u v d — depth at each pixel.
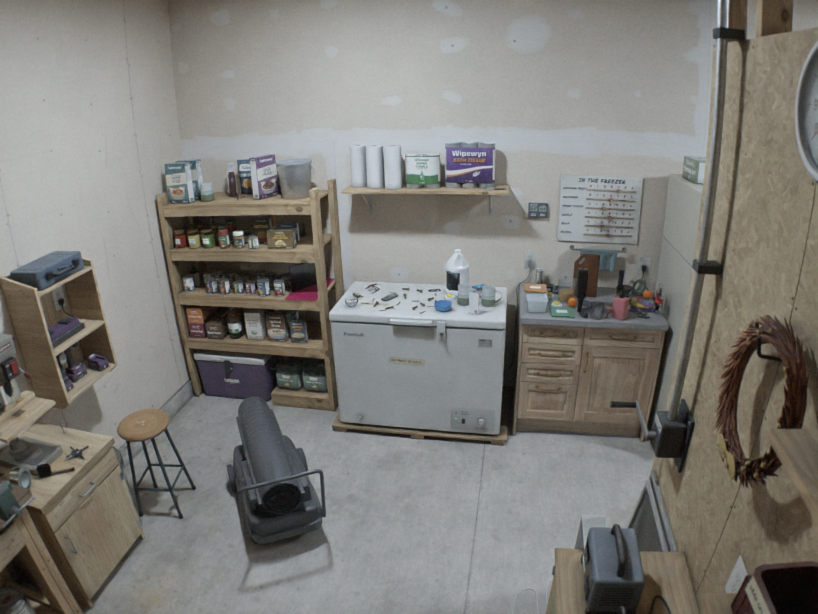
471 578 2.567
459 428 3.606
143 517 2.966
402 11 3.281
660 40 3.032
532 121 3.410
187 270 4.171
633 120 3.271
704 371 1.622
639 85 3.175
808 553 0.873
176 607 2.376
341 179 3.815
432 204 3.762
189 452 3.579
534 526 2.879
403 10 3.277
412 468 3.405
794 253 1.055
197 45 3.603
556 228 3.657
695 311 1.587
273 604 2.430
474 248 3.828
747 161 1.303
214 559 2.692
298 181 3.515
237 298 3.819
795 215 1.046
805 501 0.575
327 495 3.185
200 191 3.766
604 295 3.596
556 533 2.816
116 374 3.359
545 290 3.463
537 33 3.180
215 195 3.895
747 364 1.207
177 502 2.955
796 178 1.034
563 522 2.890
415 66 3.411
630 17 3.017
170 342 3.982
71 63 2.687
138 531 2.727
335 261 3.963
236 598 2.455
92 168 3.007
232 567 2.645
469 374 3.435
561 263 3.745
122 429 2.806
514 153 3.515
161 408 3.848
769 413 1.142
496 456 3.483
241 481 2.919
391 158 3.458
